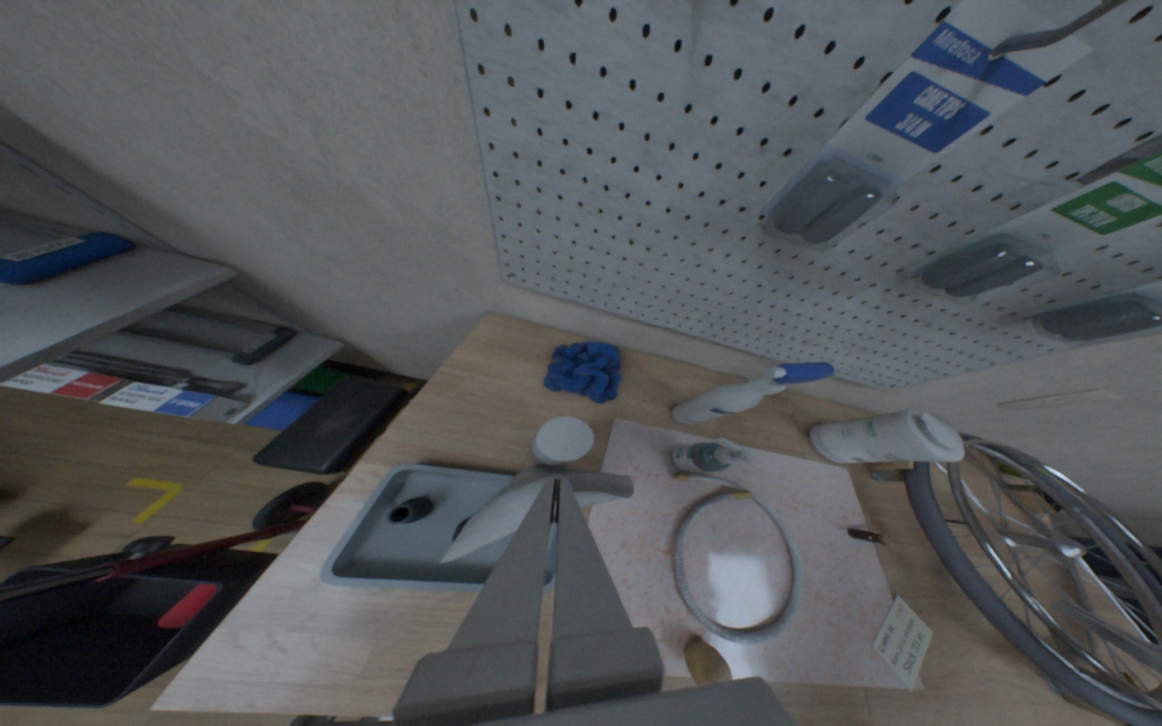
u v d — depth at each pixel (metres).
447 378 0.413
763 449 0.504
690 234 0.290
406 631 0.255
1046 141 0.182
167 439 0.873
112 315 0.420
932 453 0.387
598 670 0.059
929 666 0.364
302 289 0.576
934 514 0.430
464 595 0.280
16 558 0.671
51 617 0.391
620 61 0.180
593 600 0.079
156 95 0.261
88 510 0.745
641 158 0.231
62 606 0.397
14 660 0.346
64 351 0.391
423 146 0.264
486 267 0.414
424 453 0.346
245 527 0.808
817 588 0.382
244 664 0.221
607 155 0.233
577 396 0.459
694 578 0.346
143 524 0.757
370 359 0.987
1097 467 0.793
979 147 0.190
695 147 0.217
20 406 0.825
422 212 0.338
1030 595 0.353
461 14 0.172
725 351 0.529
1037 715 0.366
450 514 0.313
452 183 0.296
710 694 0.052
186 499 0.808
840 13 0.149
